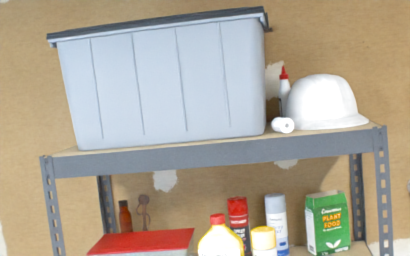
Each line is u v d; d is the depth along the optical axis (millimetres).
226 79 1358
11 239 1915
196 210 1826
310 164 1769
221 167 1803
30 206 1894
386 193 1287
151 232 1640
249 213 1807
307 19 1729
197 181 1817
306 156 1303
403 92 1714
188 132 1392
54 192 1381
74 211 1876
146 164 1349
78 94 1412
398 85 1714
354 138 1286
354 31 1715
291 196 1786
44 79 1845
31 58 1844
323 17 1722
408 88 1711
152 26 1350
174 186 1827
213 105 1373
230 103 1367
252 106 1362
